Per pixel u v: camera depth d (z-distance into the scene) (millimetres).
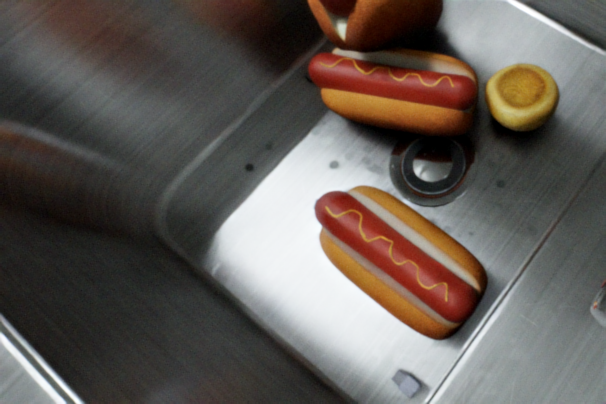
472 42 479
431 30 455
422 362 373
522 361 190
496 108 410
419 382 364
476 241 406
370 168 432
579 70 464
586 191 215
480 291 346
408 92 396
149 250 376
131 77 352
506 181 425
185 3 356
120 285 296
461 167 430
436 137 442
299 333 383
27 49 293
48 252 275
